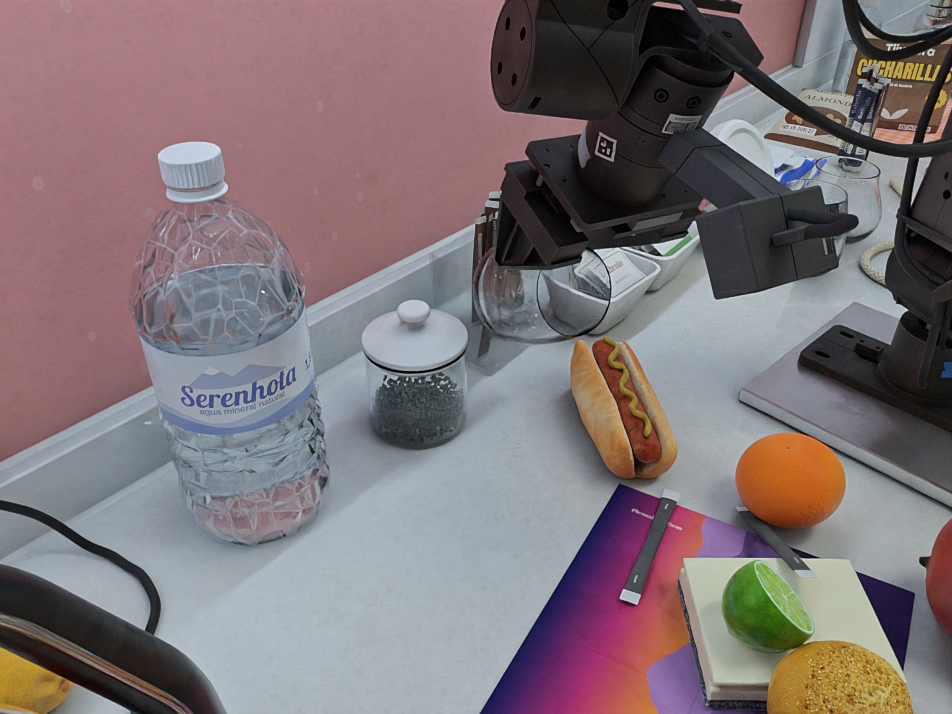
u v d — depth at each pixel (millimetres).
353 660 493
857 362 714
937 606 486
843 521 590
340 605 527
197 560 557
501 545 570
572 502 605
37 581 240
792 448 561
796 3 1292
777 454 561
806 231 393
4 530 546
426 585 540
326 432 670
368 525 585
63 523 551
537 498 608
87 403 579
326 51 623
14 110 469
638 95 442
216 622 515
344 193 694
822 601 497
